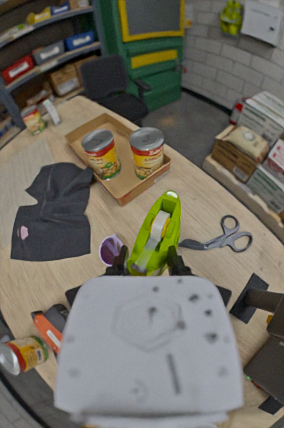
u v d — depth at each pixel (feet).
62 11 1.493
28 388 2.327
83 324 0.252
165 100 6.331
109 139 1.101
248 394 0.632
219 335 0.230
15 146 1.758
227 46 3.616
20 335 0.880
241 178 4.159
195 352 0.201
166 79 5.402
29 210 1.297
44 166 1.437
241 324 0.905
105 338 0.226
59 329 0.826
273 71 3.204
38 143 1.683
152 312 0.278
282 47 2.163
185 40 4.463
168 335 0.235
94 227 1.232
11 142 1.821
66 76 3.578
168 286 0.356
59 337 0.811
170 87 5.740
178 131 5.756
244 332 0.877
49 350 0.854
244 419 0.491
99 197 1.332
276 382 0.407
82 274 1.096
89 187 1.361
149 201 1.297
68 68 3.394
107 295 0.326
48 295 1.032
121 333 0.238
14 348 0.591
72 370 0.164
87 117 1.818
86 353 0.195
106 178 1.366
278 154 3.107
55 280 1.078
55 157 1.562
